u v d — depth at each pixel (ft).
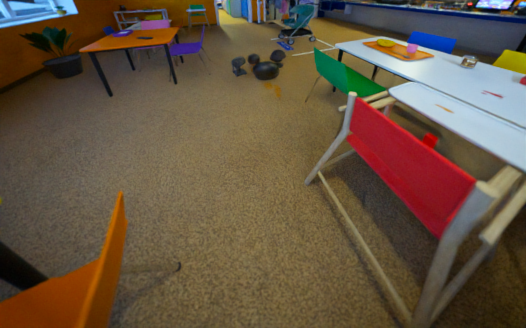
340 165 3.310
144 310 1.822
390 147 1.704
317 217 2.559
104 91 5.721
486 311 1.812
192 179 3.073
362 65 7.609
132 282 1.996
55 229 2.437
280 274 2.049
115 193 2.865
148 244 2.292
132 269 1.594
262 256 2.187
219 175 3.138
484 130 1.967
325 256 2.186
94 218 2.553
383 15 13.518
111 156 3.499
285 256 2.187
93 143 3.794
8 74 5.869
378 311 1.813
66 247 2.267
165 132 4.081
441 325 1.737
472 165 3.305
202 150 3.624
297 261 2.147
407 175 1.579
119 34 5.929
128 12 12.180
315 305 1.848
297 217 2.559
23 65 6.365
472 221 1.178
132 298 1.893
